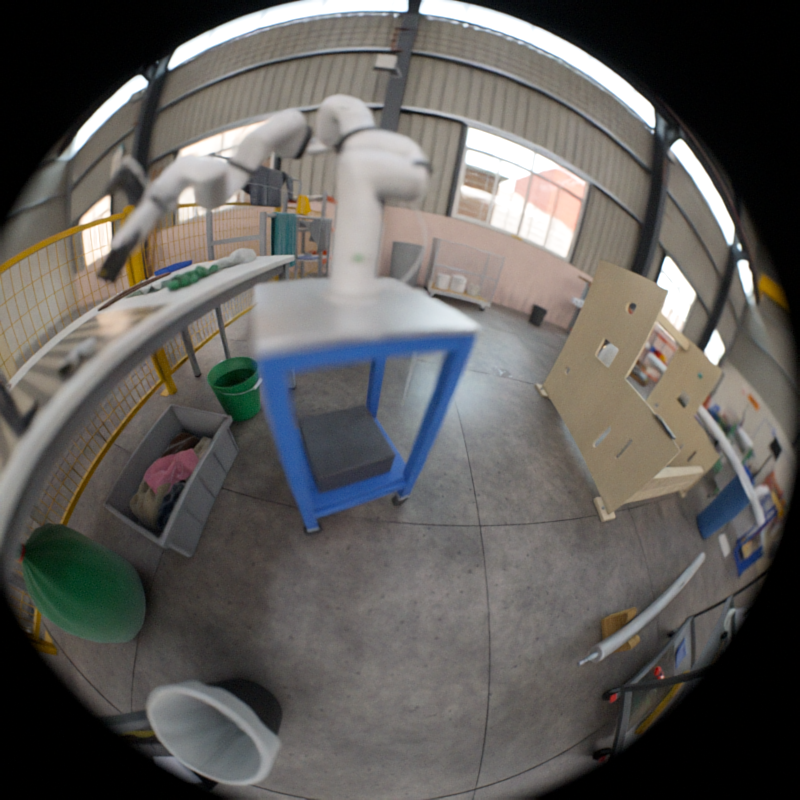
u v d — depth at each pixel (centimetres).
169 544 50.5
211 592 54.2
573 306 385.4
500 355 220.6
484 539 85.5
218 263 68.0
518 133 177.1
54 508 36.7
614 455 96.0
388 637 55.1
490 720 25.3
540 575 71.5
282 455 43.5
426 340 40.4
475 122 176.2
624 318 89.5
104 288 355.6
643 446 75.0
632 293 79.1
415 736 23.7
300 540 77.9
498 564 76.9
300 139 30.2
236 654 40.0
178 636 36.1
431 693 38.3
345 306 41.6
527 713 23.5
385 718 30.3
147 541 57.8
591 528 87.1
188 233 319.3
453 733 23.2
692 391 101.0
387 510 92.6
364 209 31.8
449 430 131.7
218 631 44.2
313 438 75.2
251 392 109.0
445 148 236.3
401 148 28.1
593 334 119.8
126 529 56.5
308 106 164.9
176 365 121.4
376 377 87.3
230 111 140.3
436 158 252.1
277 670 39.7
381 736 23.9
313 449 72.0
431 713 31.6
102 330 29.1
